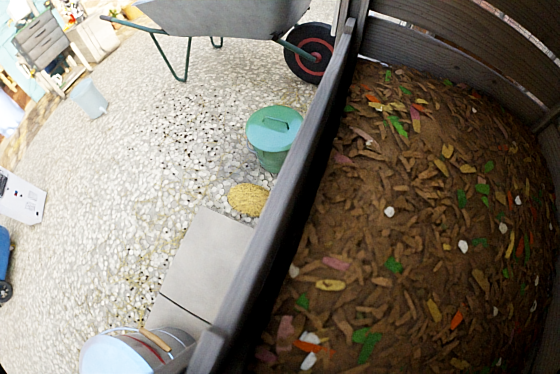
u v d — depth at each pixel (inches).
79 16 40.67
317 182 32.06
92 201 30.75
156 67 49.85
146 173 33.35
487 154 11.39
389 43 17.08
